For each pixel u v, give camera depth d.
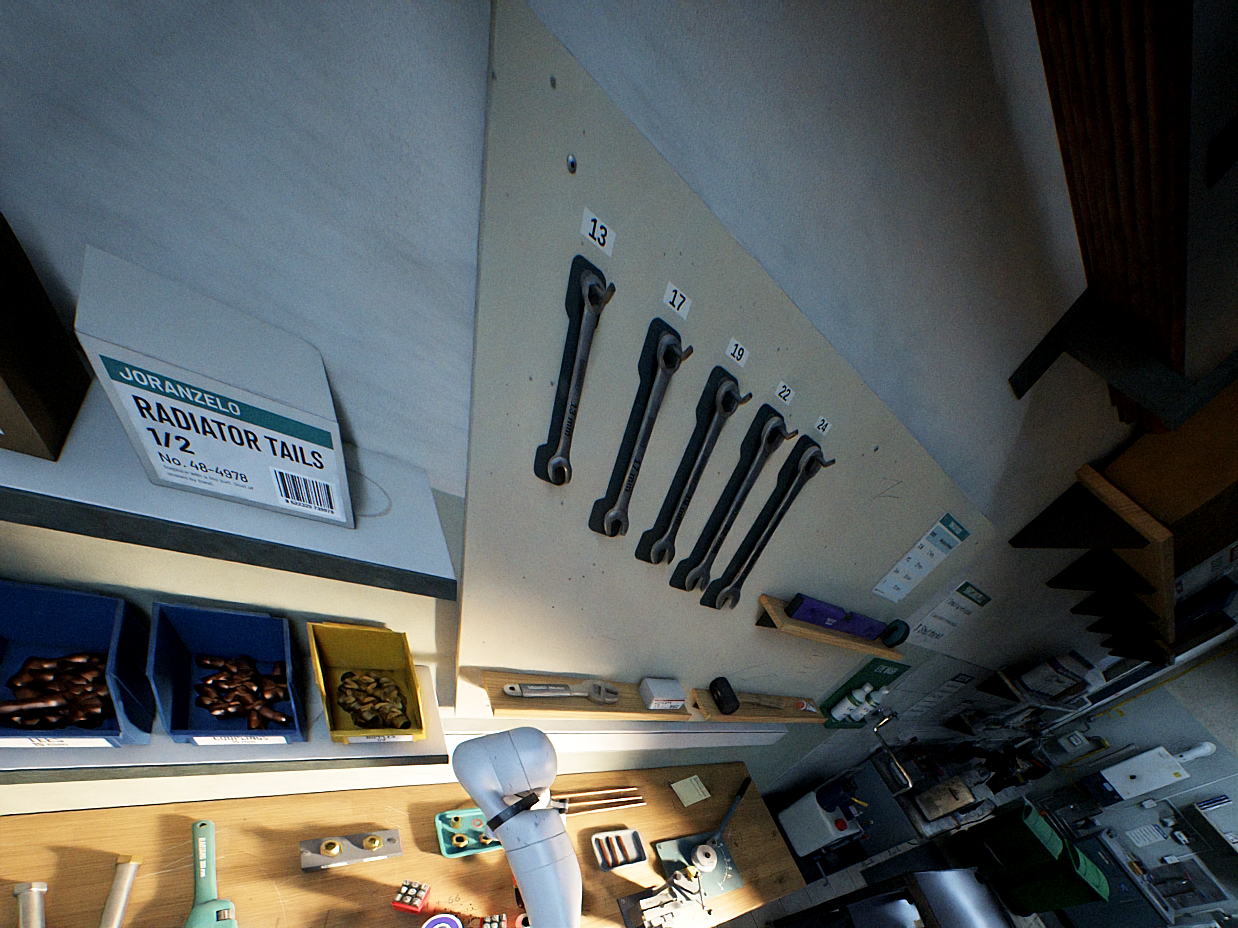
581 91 0.282
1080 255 0.513
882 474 0.661
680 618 0.780
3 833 0.627
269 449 0.294
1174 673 4.270
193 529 0.287
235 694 0.505
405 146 0.290
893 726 2.121
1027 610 1.448
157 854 0.700
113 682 0.407
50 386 0.263
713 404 0.480
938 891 1.675
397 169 0.296
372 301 0.343
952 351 0.558
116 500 0.269
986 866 4.108
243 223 0.292
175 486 0.292
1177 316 0.460
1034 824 3.669
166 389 0.254
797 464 0.588
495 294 0.347
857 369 0.532
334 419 0.295
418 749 0.608
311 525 0.338
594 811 1.194
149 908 0.664
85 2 0.222
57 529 0.262
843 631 0.942
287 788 0.828
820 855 2.359
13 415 0.241
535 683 0.755
